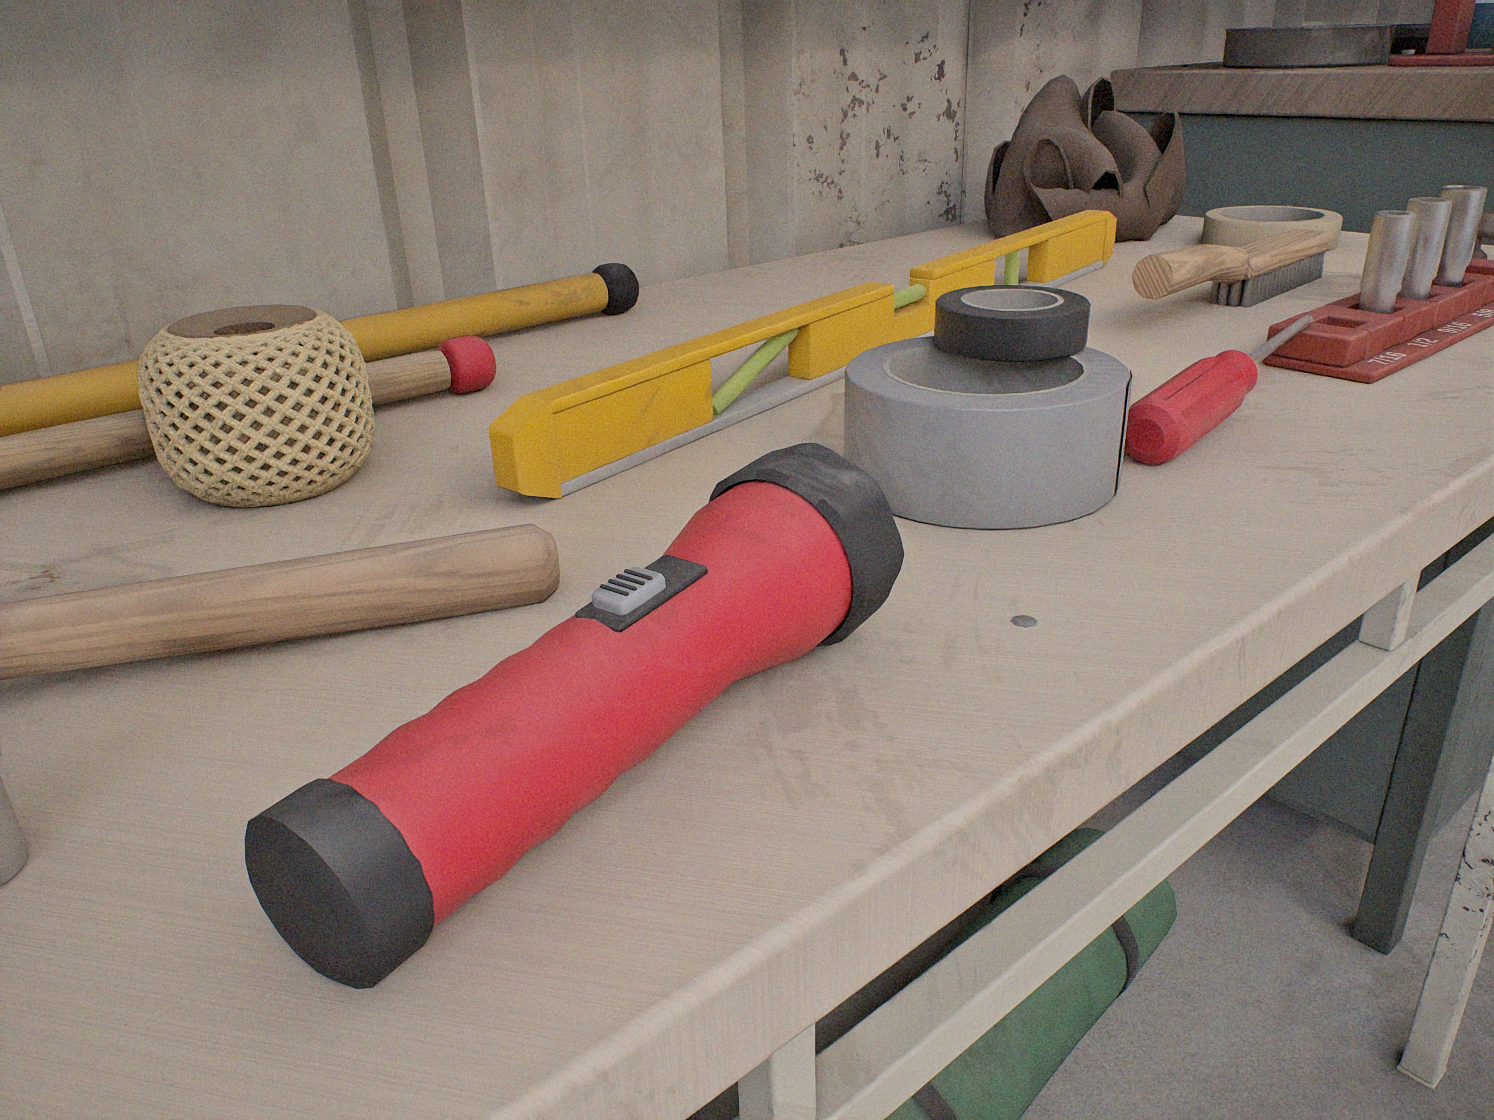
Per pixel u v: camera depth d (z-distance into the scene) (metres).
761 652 0.302
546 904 0.249
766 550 0.303
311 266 0.751
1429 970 1.061
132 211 0.676
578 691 0.255
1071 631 0.353
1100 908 0.443
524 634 0.363
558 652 0.263
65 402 0.556
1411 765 1.164
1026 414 0.405
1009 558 0.403
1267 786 0.528
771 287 0.843
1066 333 0.456
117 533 0.451
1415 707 1.143
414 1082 0.208
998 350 0.456
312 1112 0.203
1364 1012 1.183
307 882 0.210
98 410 0.568
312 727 0.317
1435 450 0.487
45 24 0.618
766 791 0.284
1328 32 1.045
